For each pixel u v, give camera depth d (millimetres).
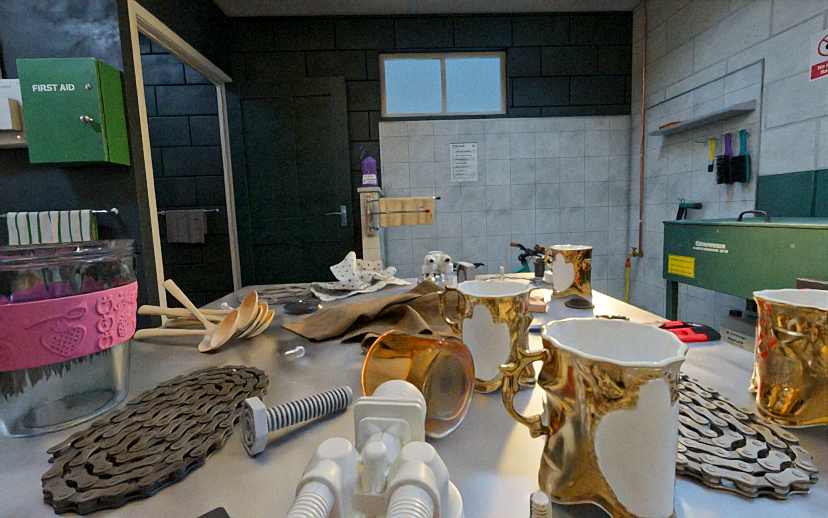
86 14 1517
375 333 380
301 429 225
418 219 2010
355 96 2627
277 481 181
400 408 137
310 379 294
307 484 105
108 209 1595
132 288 265
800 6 1572
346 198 2531
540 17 2636
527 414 232
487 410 238
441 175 2700
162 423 226
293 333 414
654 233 2523
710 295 2084
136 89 1616
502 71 2726
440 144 2679
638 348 177
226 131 2550
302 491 102
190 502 170
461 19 2611
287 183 2532
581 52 2673
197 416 234
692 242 1565
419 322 382
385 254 2736
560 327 188
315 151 2519
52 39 1520
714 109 2007
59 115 1426
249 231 2572
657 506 140
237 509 165
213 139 2609
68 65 1411
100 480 179
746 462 177
